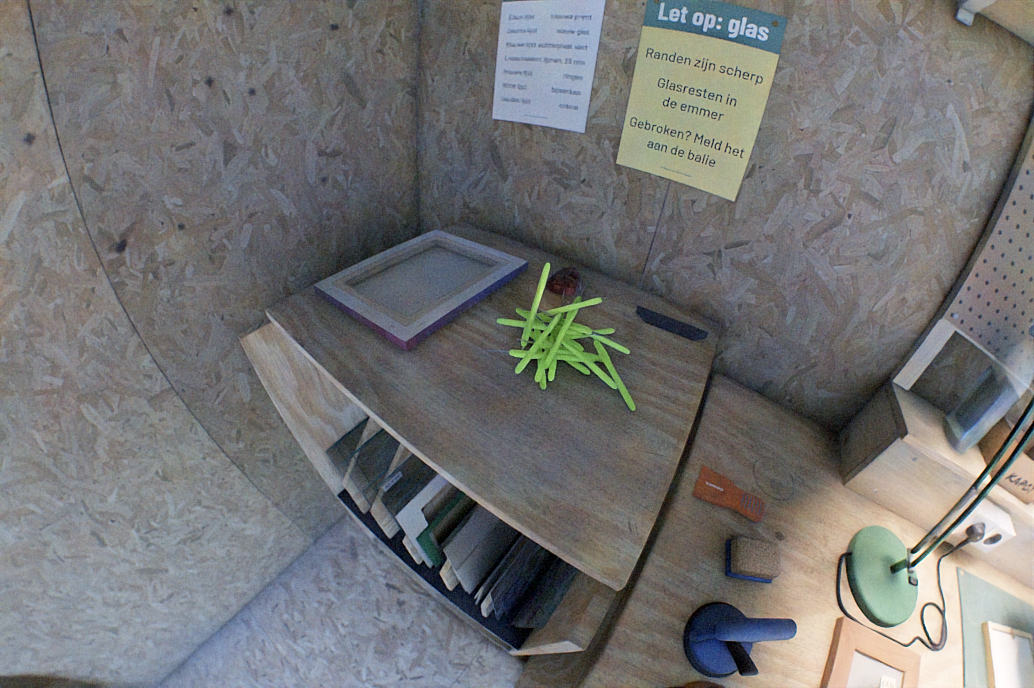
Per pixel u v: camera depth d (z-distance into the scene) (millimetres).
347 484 666
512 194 691
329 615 849
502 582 476
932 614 232
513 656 853
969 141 195
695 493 422
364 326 466
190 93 300
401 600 943
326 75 480
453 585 649
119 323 344
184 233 404
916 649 202
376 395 376
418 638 857
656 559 353
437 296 540
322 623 823
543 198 657
